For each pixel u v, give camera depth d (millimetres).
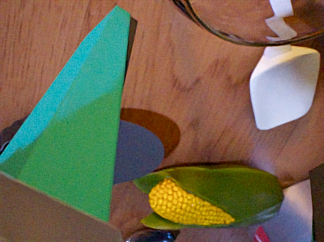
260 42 227
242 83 532
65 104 87
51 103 94
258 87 516
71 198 75
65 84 96
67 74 103
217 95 532
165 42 462
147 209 625
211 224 573
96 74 97
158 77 487
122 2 419
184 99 519
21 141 91
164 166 580
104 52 102
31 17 400
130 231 644
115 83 98
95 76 96
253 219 586
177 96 513
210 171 579
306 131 629
